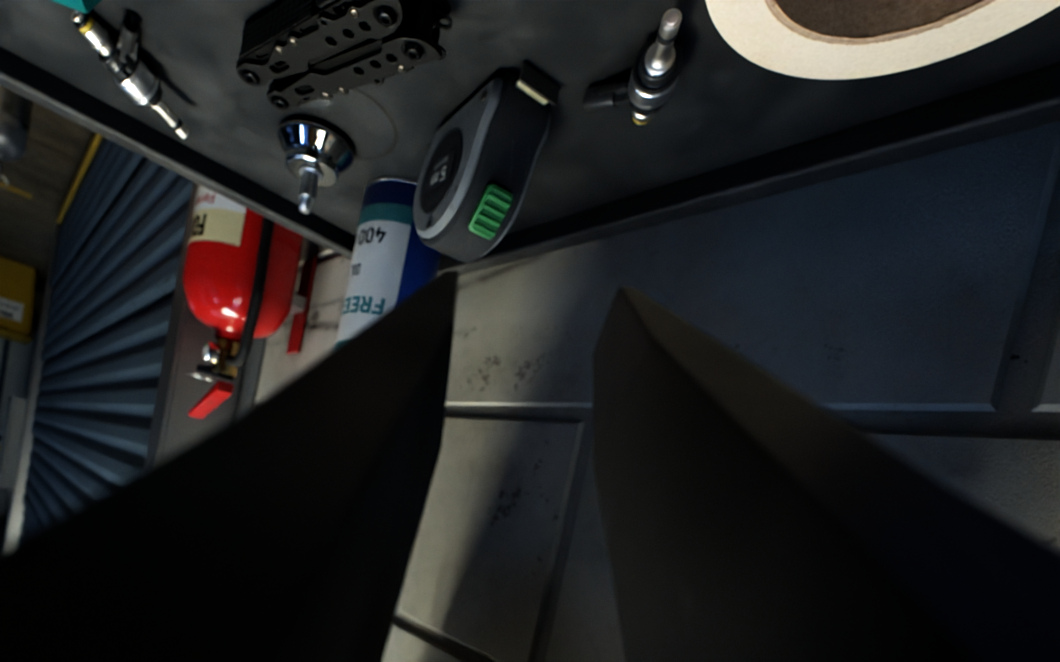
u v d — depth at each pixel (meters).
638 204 0.351
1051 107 0.218
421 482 0.056
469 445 0.526
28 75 0.344
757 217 0.350
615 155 0.320
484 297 0.534
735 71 0.248
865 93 0.246
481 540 0.499
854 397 0.300
